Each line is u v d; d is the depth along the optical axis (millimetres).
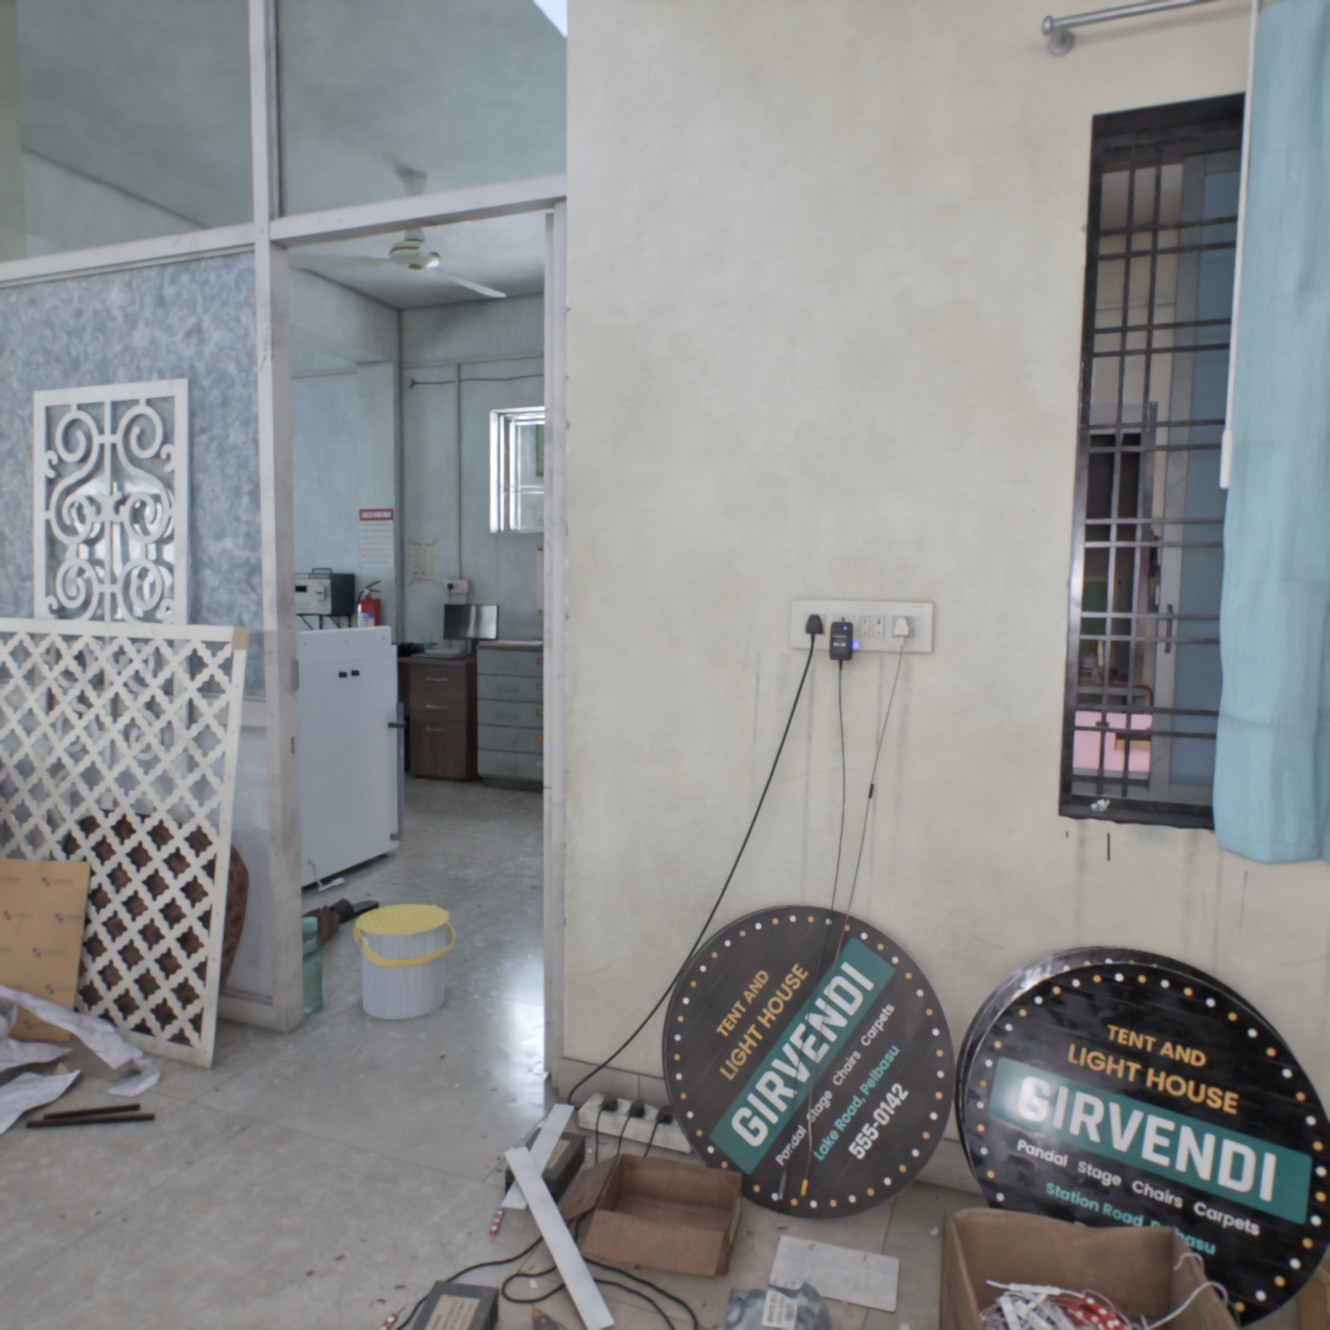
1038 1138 1804
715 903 2193
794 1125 1984
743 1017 2082
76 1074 2397
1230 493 1721
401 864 4302
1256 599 1675
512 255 5492
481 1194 1996
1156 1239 1578
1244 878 1801
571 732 2294
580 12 2148
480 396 6436
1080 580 1949
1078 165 1811
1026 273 1858
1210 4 1715
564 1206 1905
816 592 2054
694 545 2146
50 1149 2135
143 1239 1849
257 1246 1833
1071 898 1914
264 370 2546
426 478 6639
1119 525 5047
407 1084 2428
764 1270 1784
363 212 2399
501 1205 1962
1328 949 1760
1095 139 1880
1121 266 4999
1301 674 1647
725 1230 1764
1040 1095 1829
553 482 2291
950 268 1907
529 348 6277
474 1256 1813
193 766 2786
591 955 2320
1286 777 1673
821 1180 1937
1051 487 1870
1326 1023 1770
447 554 6624
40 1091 2360
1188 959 1846
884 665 2013
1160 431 4991
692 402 2122
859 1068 1975
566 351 2253
